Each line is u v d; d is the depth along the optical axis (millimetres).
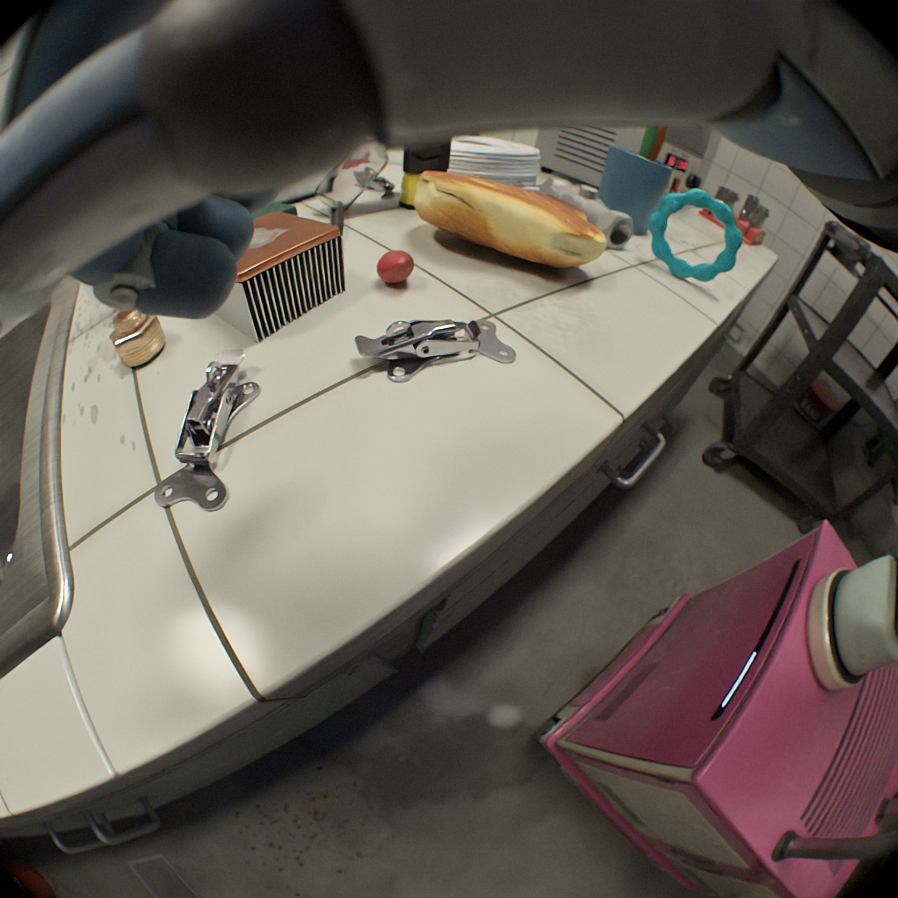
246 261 155
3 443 249
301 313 199
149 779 90
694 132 384
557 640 875
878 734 165
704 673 413
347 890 431
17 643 71
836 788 142
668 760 288
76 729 65
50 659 77
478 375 182
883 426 623
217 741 105
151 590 107
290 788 593
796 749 210
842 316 584
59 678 74
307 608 113
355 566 124
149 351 167
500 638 872
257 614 110
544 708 770
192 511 127
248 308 165
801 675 270
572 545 1035
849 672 226
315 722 544
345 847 516
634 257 313
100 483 127
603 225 292
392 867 493
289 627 109
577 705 674
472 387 177
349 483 142
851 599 253
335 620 112
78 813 91
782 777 192
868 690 225
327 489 140
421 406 167
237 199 55
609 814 489
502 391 178
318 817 558
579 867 489
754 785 197
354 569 123
